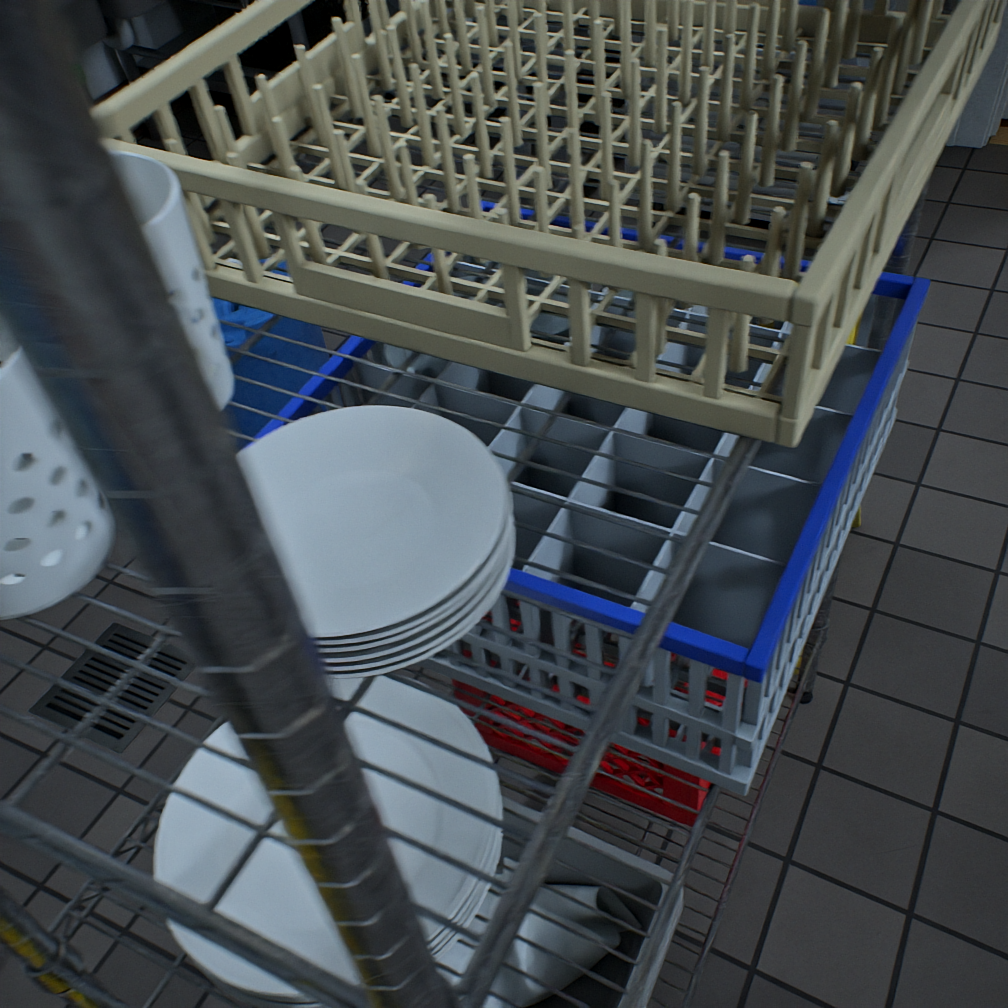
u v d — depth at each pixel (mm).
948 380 2123
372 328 665
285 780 239
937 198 2570
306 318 690
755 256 1077
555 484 1025
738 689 767
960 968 1365
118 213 143
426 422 537
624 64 841
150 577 186
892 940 1393
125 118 716
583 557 925
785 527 916
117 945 1484
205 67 766
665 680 806
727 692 777
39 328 146
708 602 886
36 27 126
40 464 492
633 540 874
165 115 750
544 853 452
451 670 962
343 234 2723
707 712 826
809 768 1565
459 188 781
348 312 665
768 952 1394
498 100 873
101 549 552
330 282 656
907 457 1987
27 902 1541
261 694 212
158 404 160
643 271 533
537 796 899
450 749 462
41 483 496
